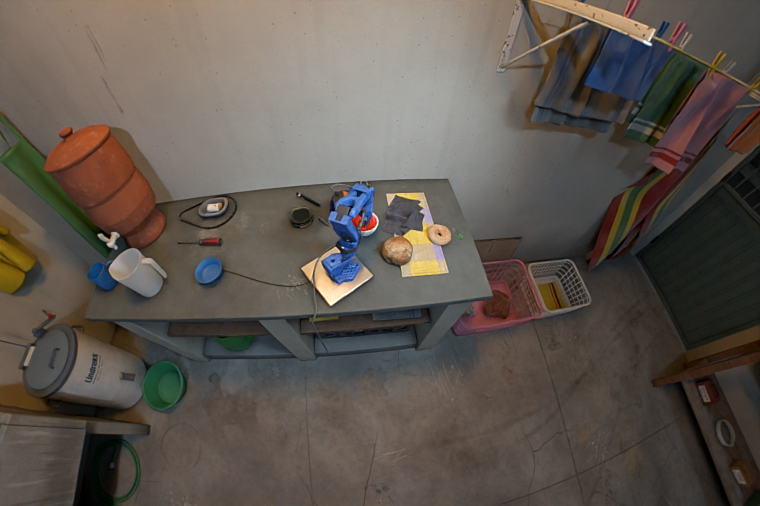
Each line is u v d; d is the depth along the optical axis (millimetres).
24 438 466
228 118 776
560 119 747
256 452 1157
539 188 1232
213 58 604
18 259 746
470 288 830
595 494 989
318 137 901
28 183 606
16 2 304
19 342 767
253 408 1292
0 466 372
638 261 1967
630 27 292
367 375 1442
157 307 739
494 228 1489
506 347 1543
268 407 1304
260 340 1428
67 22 390
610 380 1379
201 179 962
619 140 973
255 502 1003
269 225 948
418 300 802
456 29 622
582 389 1362
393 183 1094
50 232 996
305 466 1139
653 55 412
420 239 932
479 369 1467
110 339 1396
